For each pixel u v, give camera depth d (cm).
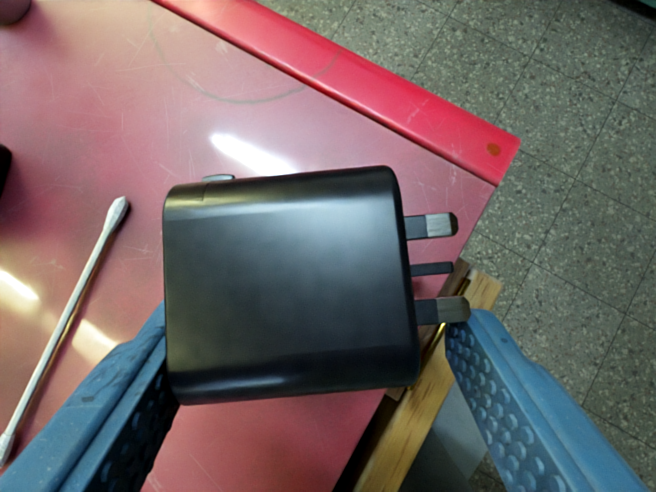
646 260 97.4
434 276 13.8
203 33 15.4
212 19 15.4
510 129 103.1
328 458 13.0
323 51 15.1
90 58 15.3
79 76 15.2
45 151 14.8
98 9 15.6
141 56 15.3
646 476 90.1
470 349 8.3
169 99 15.0
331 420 13.2
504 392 6.7
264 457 13.0
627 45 105.9
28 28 15.6
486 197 14.2
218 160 14.6
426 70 106.0
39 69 15.3
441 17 108.3
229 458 13.0
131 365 6.3
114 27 15.5
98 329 13.8
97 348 13.7
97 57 15.3
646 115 102.9
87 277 13.6
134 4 15.6
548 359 94.4
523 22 107.6
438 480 51.8
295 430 13.1
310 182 7.1
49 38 15.5
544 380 6.7
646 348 94.3
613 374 93.6
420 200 14.2
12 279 14.1
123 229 14.3
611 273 97.1
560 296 96.5
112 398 5.6
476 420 7.8
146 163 14.6
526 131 102.9
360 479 14.9
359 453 16.7
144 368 6.4
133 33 15.4
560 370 93.9
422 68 106.2
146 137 14.8
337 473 12.9
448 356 9.4
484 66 105.9
